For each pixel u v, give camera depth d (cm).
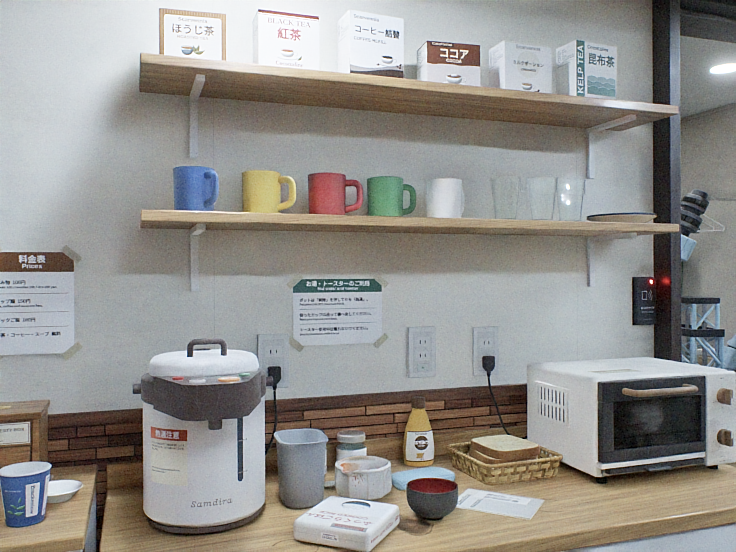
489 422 163.4
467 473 140.5
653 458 135.2
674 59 175.1
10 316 129.4
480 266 163.4
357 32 138.4
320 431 129.0
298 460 119.8
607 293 175.7
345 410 151.2
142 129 137.7
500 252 165.2
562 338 171.1
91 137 134.5
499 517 115.8
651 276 180.5
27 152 130.7
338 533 102.2
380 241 154.8
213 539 106.7
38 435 116.9
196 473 107.3
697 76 353.6
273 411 145.1
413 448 146.1
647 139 180.1
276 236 146.8
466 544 104.2
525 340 167.5
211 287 142.2
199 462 107.4
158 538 107.2
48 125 131.9
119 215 136.2
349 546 101.5
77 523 100.3
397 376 156.2
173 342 139.6
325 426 149.6
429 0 159.0
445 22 160.4
